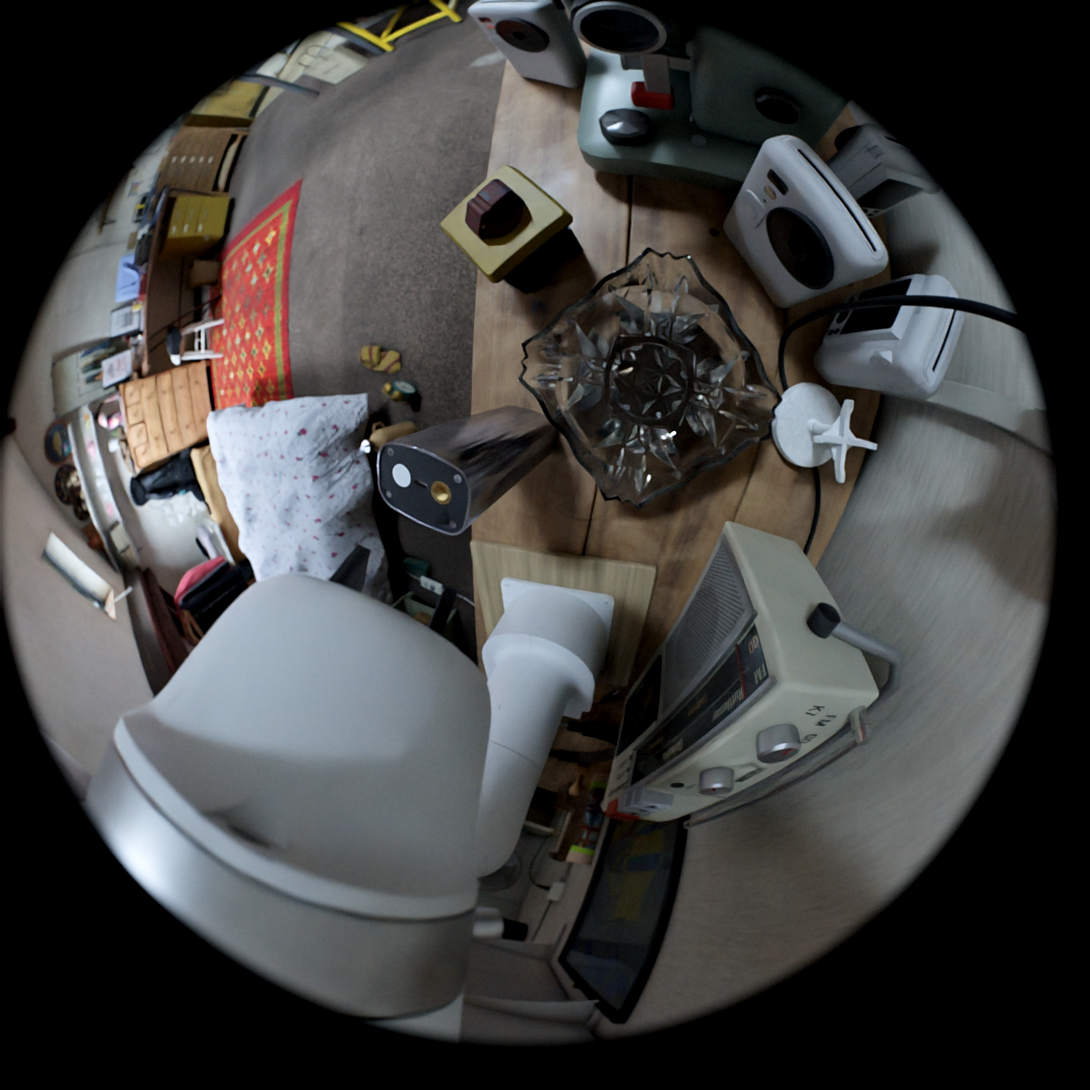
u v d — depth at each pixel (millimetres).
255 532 1422
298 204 793
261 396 1507
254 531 1419
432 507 149
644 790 174
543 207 117
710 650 181
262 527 1374
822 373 145
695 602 246
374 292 953
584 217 166
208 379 1803
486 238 136
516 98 103
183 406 1550
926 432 88
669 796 167
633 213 152
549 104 103
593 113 84
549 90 91
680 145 83
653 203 142
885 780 50
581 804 581
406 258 849
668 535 265
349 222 813
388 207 749
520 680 243
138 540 1445
